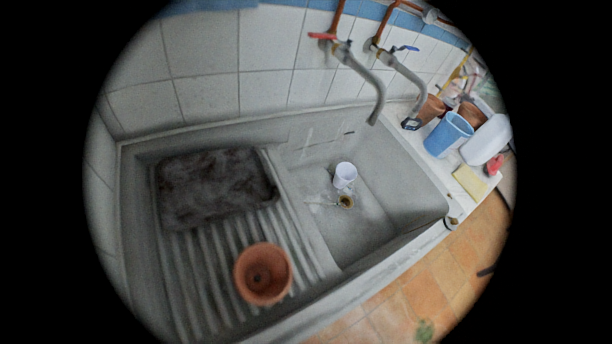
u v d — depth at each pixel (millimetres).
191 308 318
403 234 706
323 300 348
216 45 371
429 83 862
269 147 630
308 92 599
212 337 305
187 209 420
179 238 387
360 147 859
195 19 312
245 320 337
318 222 730
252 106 548
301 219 511
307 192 795
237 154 542
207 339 300
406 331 1049
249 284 368
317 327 320
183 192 440
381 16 467
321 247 482
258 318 348
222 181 491
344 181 752
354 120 752
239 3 275
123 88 342
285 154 727
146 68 337
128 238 328
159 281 328
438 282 1276
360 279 384
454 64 810
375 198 851
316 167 881
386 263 415
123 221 341
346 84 641
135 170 418
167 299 314
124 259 305
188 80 404
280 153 702
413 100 913
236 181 504
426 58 694
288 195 542
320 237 497
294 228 489
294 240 463
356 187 866
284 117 618
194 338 292
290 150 721
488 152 625
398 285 1216
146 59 323
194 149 513
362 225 763
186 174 469
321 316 332
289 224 491
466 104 766
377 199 844
